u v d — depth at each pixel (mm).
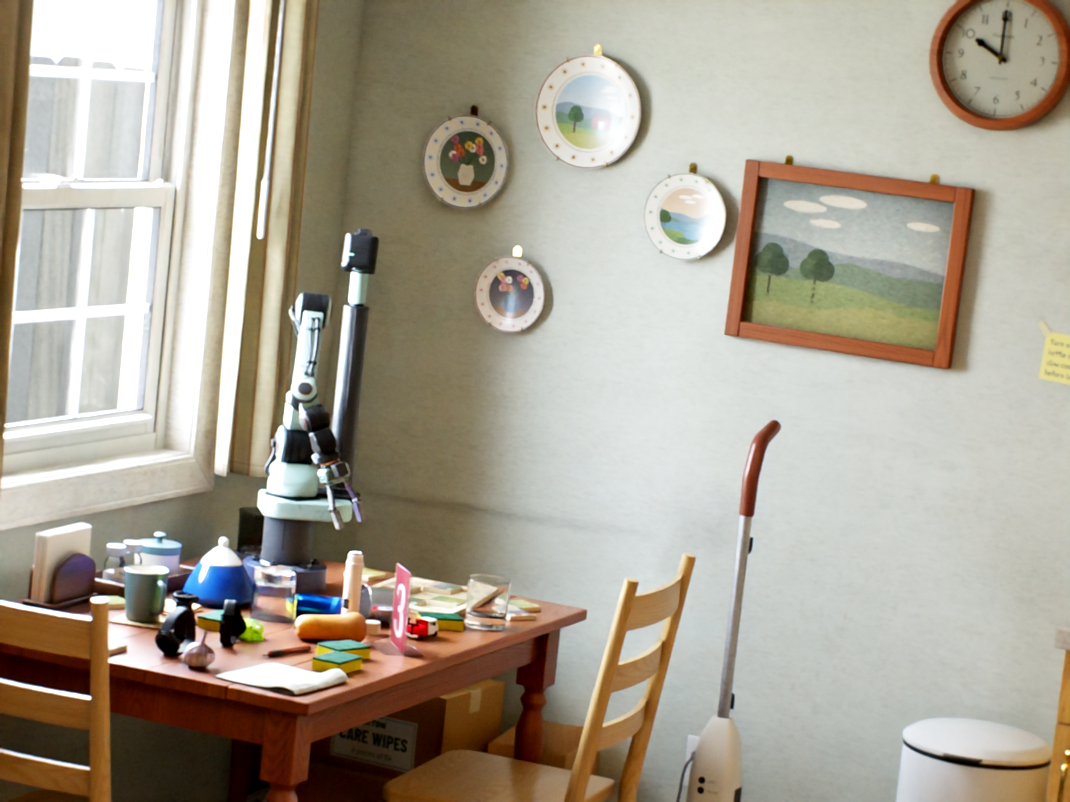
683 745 6520
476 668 5771
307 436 5945
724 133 6381
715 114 6386
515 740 6089
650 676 5740
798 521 6374
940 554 6249
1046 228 6107
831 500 6340
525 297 6588
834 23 6262
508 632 5775
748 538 6017
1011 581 6190
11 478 5731
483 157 6606
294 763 5081
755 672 6439
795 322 6337
